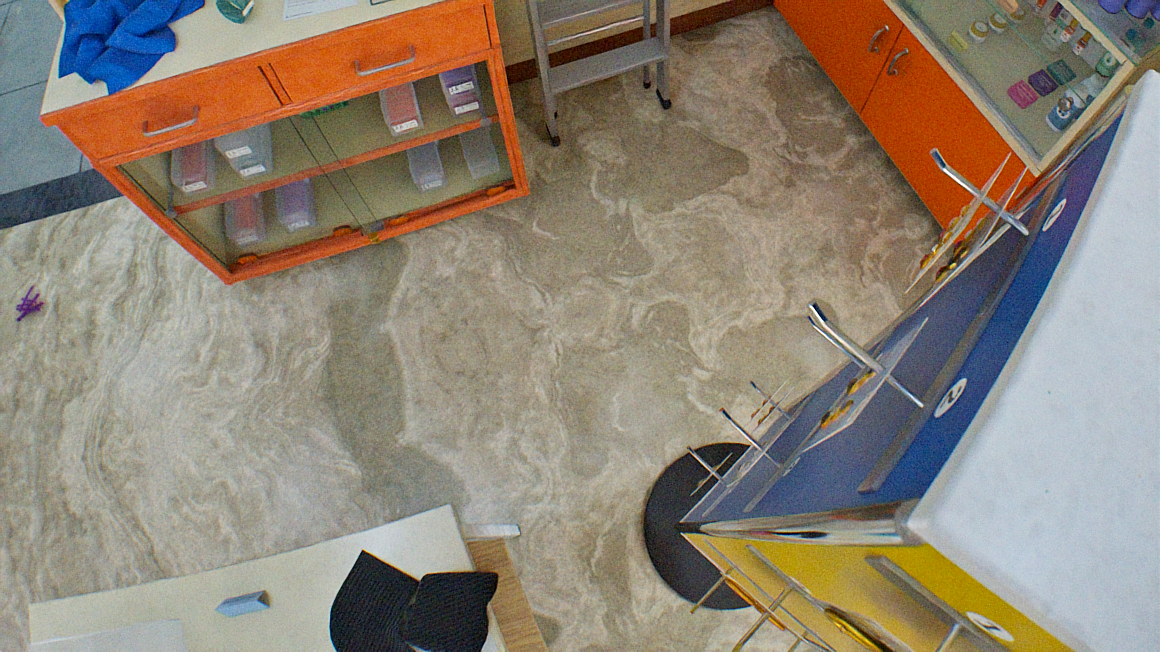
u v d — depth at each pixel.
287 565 0.568
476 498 1.213
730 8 2.354
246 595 0.525
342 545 0.603
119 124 0.942
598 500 1.244
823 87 2.197
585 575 1.117
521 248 1.691
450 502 1.197
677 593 1.104
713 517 0.551
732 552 0.508
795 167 1.959
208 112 1.031
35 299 1.287
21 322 1.236
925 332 0.390
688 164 1.939
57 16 2.047
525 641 0.858
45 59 1.891
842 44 2.019
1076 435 0.160
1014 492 0.148
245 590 0.532
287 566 0.567
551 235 1.730
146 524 0.992
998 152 1.487
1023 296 0.240
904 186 1.932
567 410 1.392
